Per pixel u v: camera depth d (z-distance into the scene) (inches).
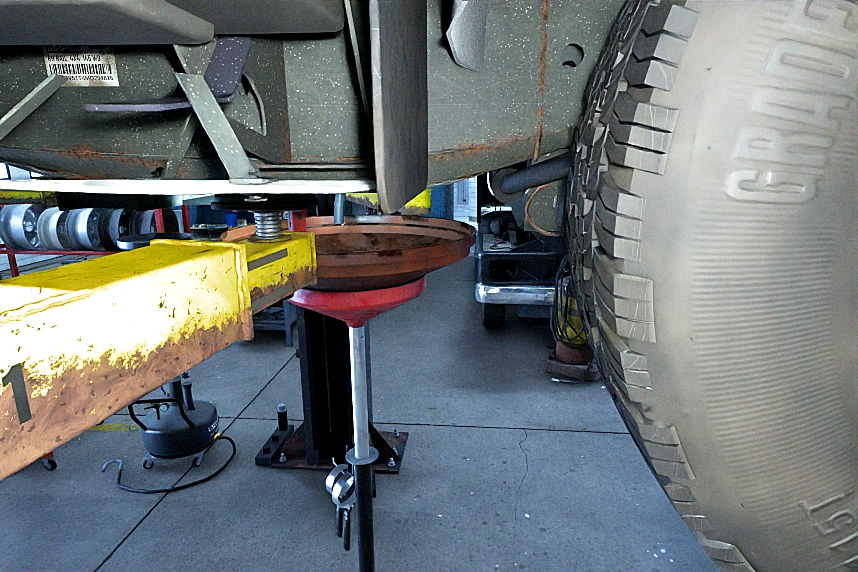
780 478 13.78
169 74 28.80
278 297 30.34
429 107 28.65
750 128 11.85
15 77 29.61
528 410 152.49
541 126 29.62
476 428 142.94
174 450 123.66
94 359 17.80
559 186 35.33
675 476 14.79
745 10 11.52
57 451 134.97
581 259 17.76
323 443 134.93
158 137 29.70
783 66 11.48
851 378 13.20
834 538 14.03
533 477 121.77
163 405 123.38
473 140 29.39
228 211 470.85
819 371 13.08
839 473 13.62
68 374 16.90
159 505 113.91
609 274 14.23
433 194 450.52
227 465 127.61
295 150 29.23
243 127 23.46
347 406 130.32
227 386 169.78
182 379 175.39
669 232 12.88
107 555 100.47
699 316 13.07
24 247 193.50
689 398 13.78
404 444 134.07
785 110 11.65
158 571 96.41
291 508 112.16
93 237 193.41
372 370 180.70
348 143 28.98
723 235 12.47
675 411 14.11
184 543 102.94
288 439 136.99
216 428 131.63
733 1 11.62
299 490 117.94
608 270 14.38
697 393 13.63
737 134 11.94
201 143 29.56
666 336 13.56
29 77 29.54
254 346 203.80
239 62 20.43
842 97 11.51
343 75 28.13
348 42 27.73
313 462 125.61
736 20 11.61
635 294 13.60
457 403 156.92
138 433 142.62
